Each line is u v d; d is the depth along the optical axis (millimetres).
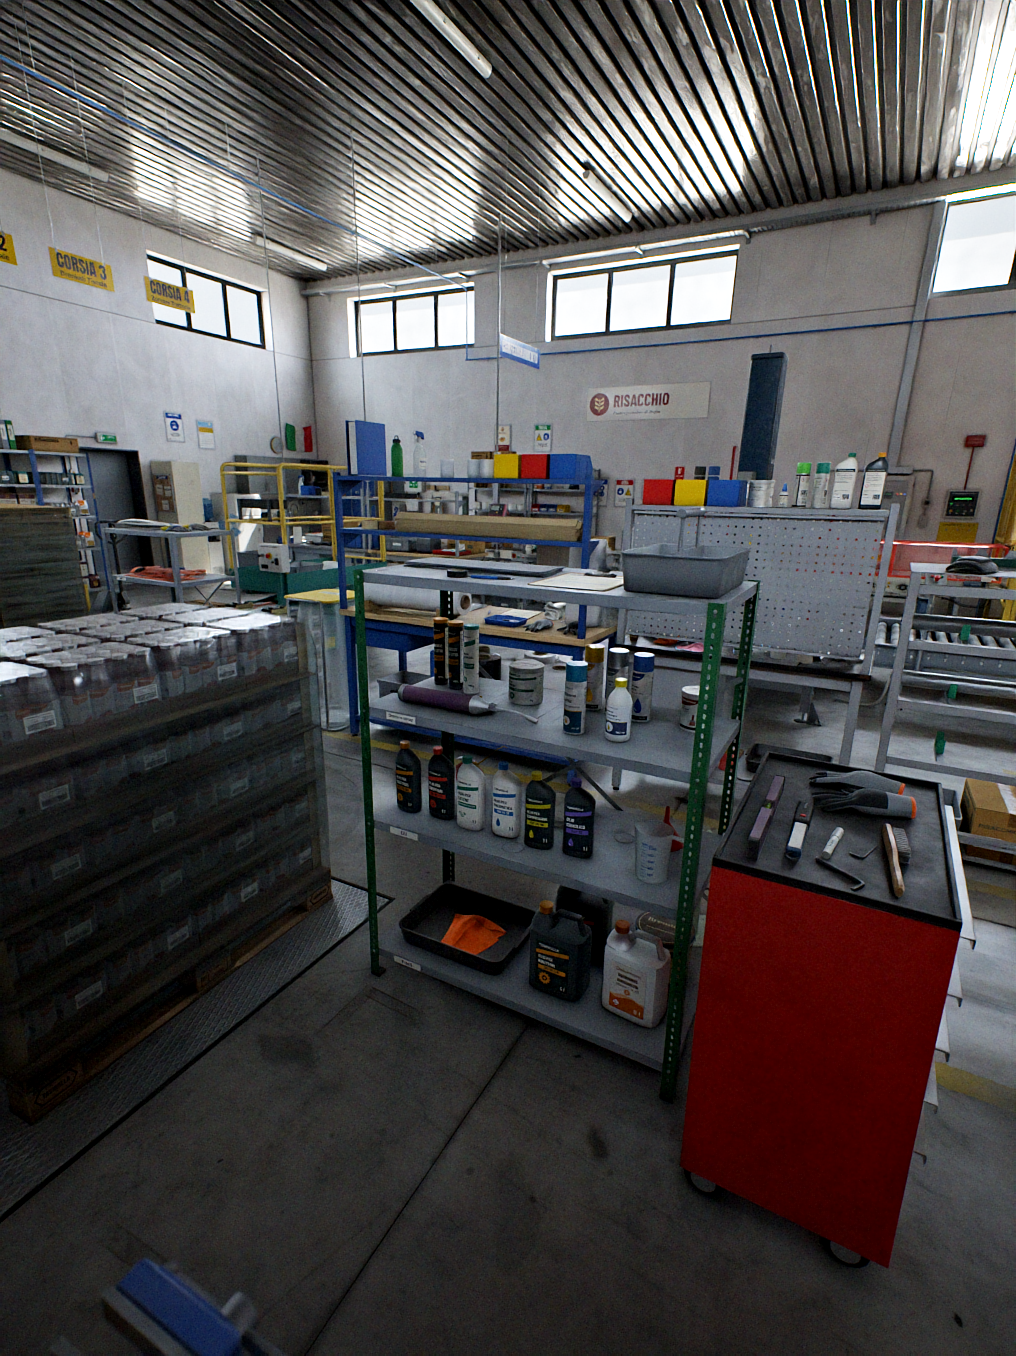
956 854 1585
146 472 11240
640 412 11105
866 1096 1423
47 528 6960
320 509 14714
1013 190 8626
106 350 10441
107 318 10393
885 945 1330
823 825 1637
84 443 10351
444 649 2409
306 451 14112
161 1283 605
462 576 1981
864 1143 1451
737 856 1489
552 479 3645
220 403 12239
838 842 1559
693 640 3591
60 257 6702
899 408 9427
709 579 1662
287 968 2522
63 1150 1851
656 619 3672
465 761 2203
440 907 2684
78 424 10242
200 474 12094
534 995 2238
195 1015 2301
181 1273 691
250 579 6470
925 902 1342
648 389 10963
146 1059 2130
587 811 2045
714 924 1490
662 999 2109
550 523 3767
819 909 1373
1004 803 3296
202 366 11837
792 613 3345
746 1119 1572
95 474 10806
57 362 9890
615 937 2132
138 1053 2151
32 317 9551
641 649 3731
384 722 4655
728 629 3507
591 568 4005
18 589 6814
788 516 3237
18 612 6845
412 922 2546
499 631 4021
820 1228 1550
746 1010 1504
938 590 3034
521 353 8751
